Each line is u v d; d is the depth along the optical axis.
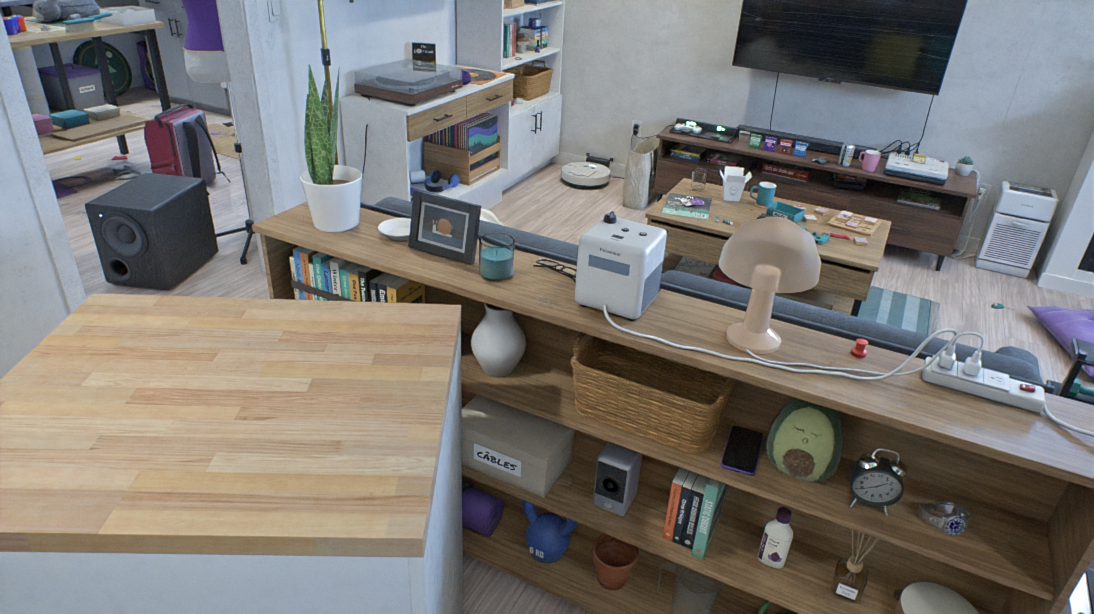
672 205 3.464
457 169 4.162
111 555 1.003
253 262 3.686
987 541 1.441
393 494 1.073
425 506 1.056
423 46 3.852
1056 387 2.808
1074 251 3.786
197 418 1.197
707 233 3.570
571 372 1.869
